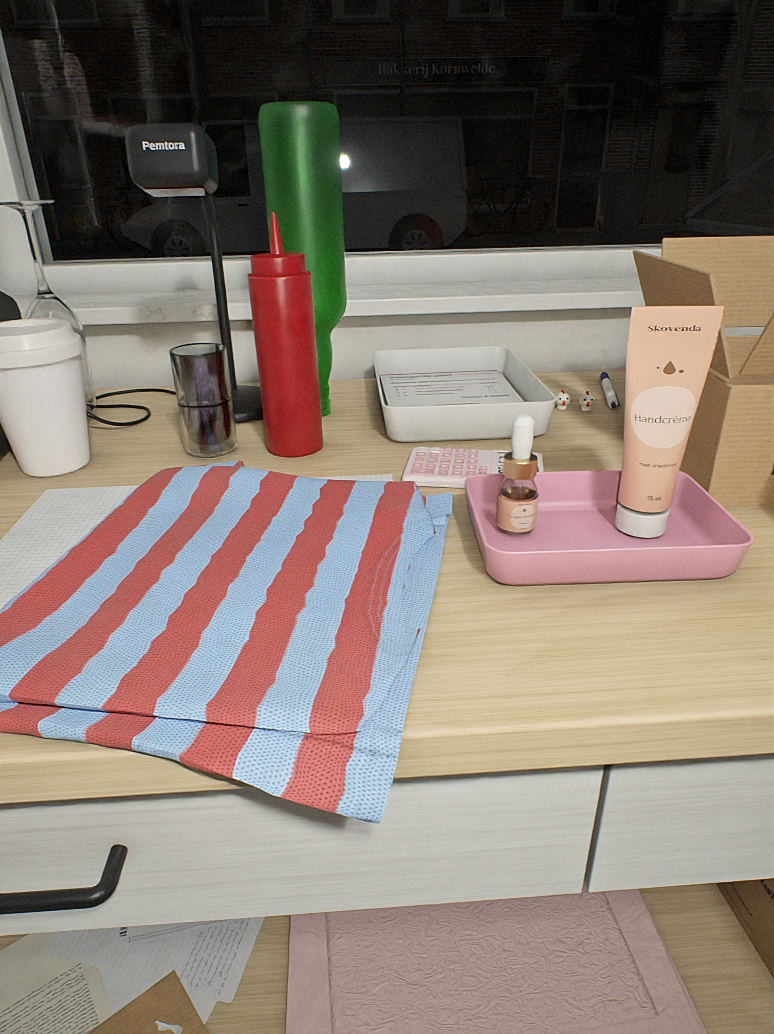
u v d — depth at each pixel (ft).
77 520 1.707
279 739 1.020
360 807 0.980
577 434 2.193
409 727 1.052
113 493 1.849
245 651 1.194
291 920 3.065
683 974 2.851
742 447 1.633
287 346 1.902
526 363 2.931
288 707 1.040
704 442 1.701
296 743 1.014
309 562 1.461
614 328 2.885
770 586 1.382
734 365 2.062
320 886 1.343
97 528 1.564
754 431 1.614
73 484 1.915
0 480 1.951
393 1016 2.705
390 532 1.571
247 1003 2.786
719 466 1.655
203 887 1.321
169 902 1.336
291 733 1.027
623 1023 2.667
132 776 1.040
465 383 2.607
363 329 2.820
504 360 2.738
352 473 1.945
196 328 2.775
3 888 1.286
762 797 1.306
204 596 1.336
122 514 1.638
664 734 1.072
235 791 1.207
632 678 1.142
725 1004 2.745
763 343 1.470
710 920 3.053
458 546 1.555
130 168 1.717
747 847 1.373
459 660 1.194
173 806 1.214
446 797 1.249
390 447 2.122
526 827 1.301
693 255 1.960
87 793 1.051
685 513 1.632
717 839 1.355
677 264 1.620
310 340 1.940
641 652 1.203
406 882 1.354
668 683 1.130
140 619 1.267
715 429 1.643
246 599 1.324
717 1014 2.713
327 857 1.304
